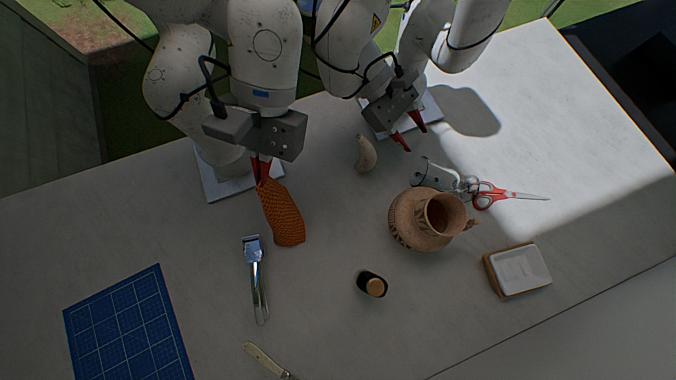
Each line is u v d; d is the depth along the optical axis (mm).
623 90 1346
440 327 525
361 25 321
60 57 1404
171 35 368
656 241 579
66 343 513
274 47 234
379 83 435
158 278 548
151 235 577
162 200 601
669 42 1289
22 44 1214
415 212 462
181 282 548
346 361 507
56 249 567
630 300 481
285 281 550
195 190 609
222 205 599
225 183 599
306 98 687
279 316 530
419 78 553
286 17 225
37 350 510
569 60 728
